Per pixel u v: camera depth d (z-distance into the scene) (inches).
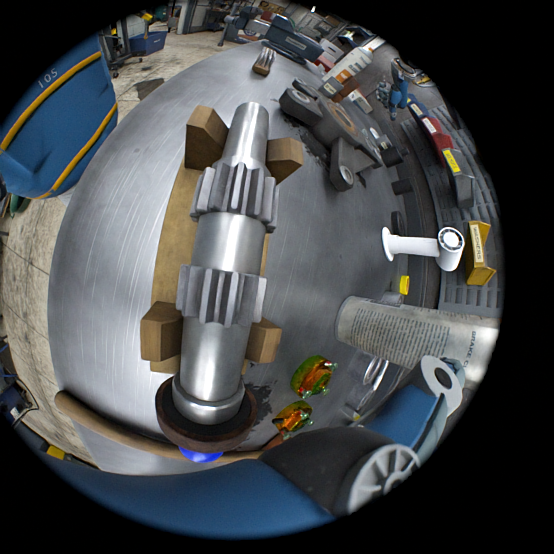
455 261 2.85
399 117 8.47
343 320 5.91
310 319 5.81
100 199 3.45
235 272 2.07
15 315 16.23
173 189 3.75
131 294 3.88
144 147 3.76
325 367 5.48
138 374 3.85
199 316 2.04
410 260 11.31
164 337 2.45
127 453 3.07
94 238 3.46
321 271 5.92
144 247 3.99
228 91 4.54
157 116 3.74
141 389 3.84
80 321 3.27
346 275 6.53
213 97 4.35
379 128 13.49
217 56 4.12
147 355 2.28
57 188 8.19
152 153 3.87
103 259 3.59
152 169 3.92
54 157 5.63
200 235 2.41
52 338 2.73
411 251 6.42
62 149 5.96
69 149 6.76
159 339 2.36
